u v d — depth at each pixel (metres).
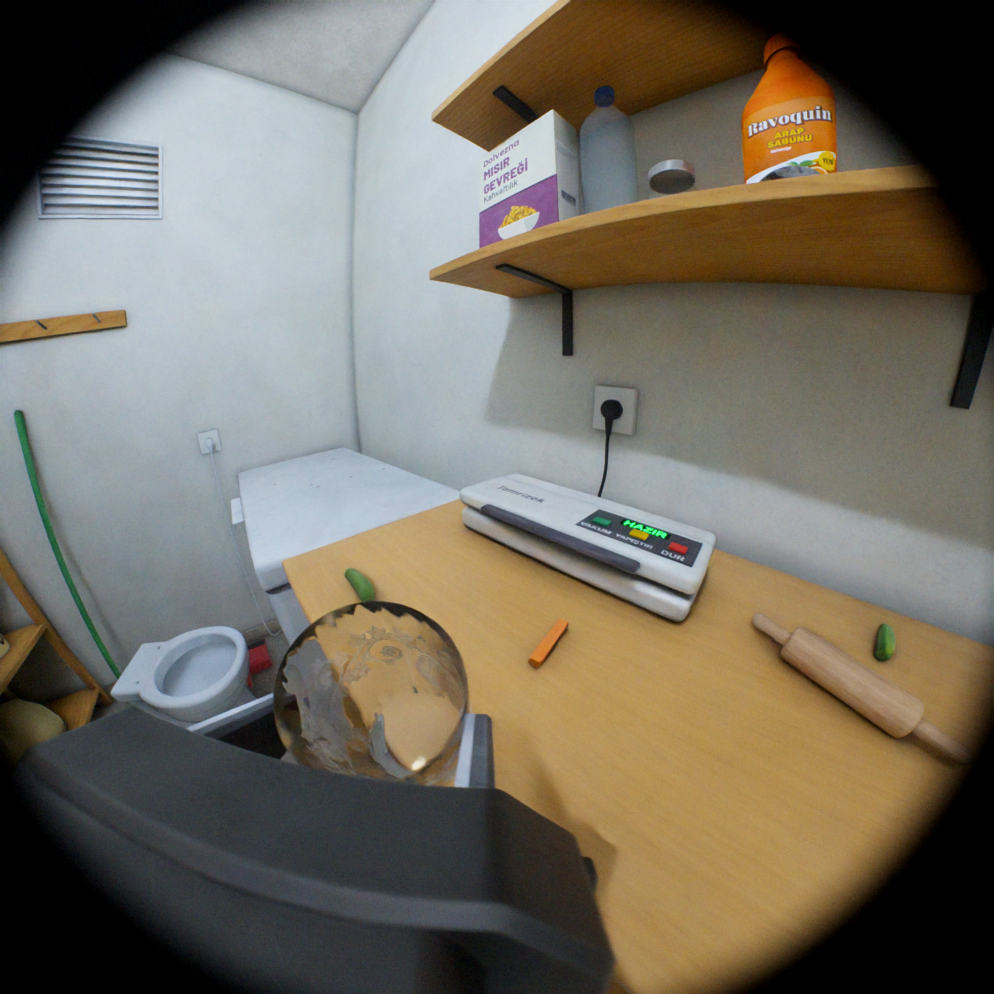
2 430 0.404
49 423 0.512
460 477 0.957
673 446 0.493
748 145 0.167
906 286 0.160
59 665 0.592
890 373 0.210
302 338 1.123
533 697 0.243
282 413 1.168
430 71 0.503
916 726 0.104
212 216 0.676
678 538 0.346
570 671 0.268
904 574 0.234
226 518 1.092
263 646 1.238
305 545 0.545
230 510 1.099
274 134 0.665
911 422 0.204
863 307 0.211
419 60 0.507
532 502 0.463
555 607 0.357
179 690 0.678
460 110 0.321
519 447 0.759
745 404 0.379
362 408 1.355
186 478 0.932
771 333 0.315
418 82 0.548
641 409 0.518
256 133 0.623
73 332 0.494
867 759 0.114
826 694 0.176
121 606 0.786
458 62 0.439
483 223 0.458
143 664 0.598
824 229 0.145
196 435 0.925
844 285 0.216
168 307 0.702
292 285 1.004
